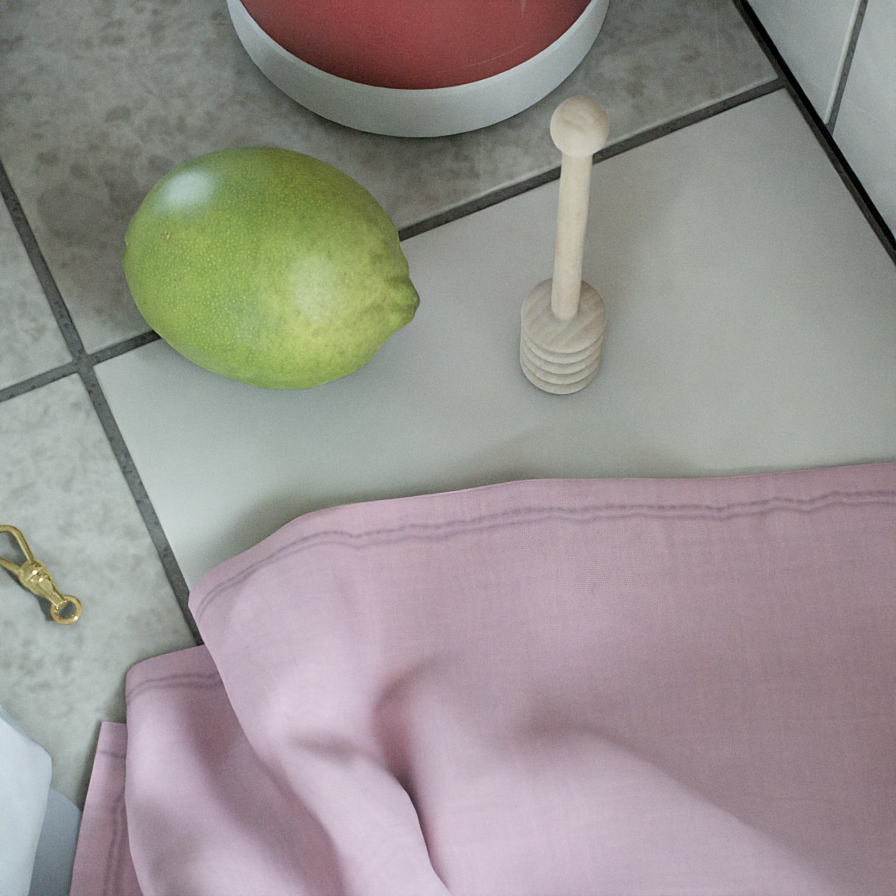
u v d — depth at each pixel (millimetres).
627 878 469
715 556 534
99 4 605
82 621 531
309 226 511
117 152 586
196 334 519
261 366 520
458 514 535
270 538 524
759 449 548
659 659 525
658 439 550
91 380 559
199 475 547
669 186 580
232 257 510
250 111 591
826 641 526
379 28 542
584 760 490
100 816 507
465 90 566
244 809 500
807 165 582
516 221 576
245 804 501
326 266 512
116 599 534
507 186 581
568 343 532
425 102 568
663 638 526
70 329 565
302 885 473
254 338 515
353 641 514
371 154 585
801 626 527
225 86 594
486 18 543
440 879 477
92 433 552
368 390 556
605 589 526
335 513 530
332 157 584
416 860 463
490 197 580
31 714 522
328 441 550
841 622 528
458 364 559
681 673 523
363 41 549
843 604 530
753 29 601
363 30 544
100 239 575
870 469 544
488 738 502
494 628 526
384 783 484
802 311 564
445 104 570
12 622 531
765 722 513
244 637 499
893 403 553
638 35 599
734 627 527
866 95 551
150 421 553
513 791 489
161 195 524
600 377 557
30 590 535
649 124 588
